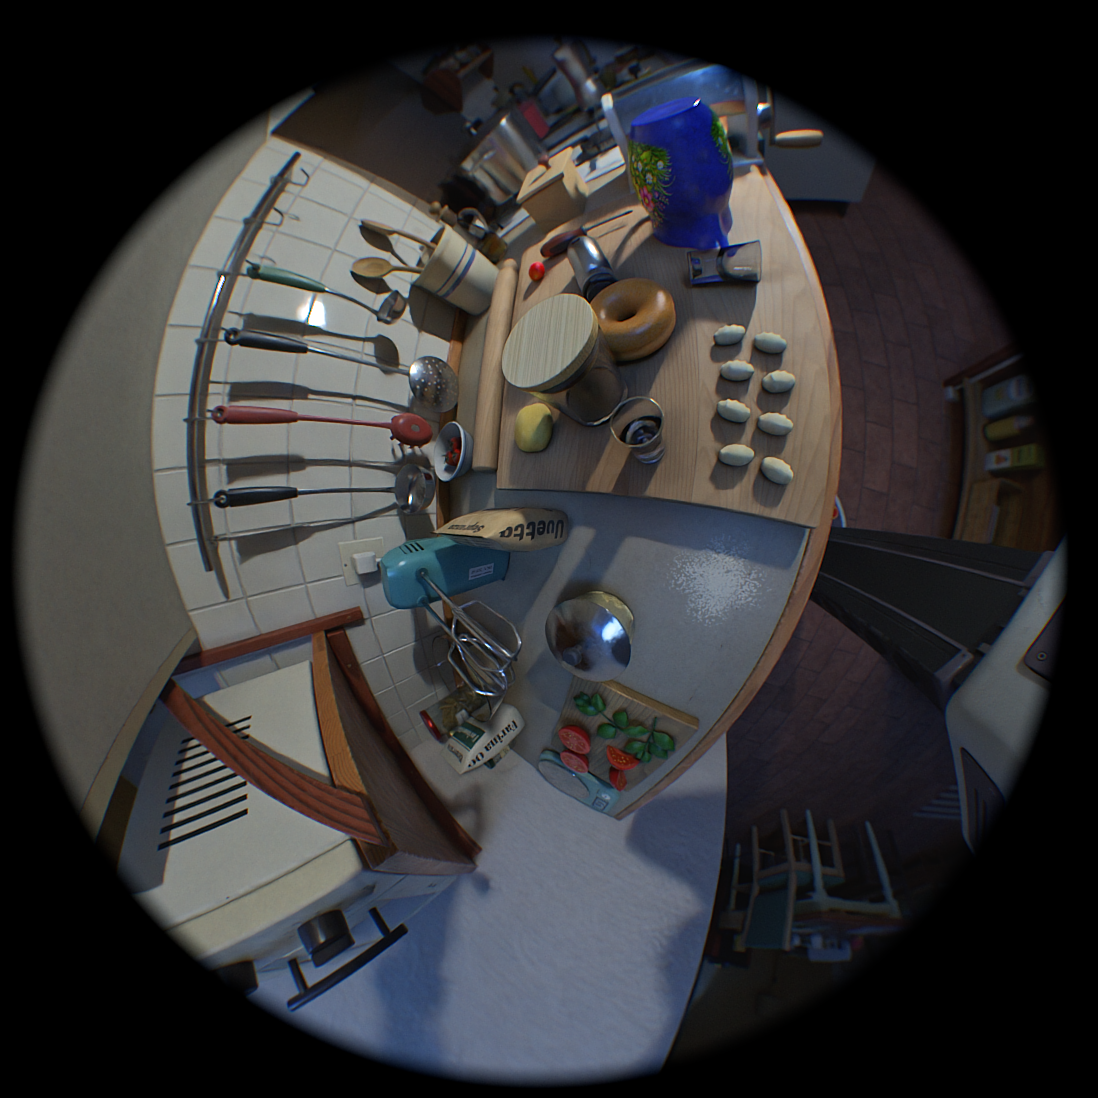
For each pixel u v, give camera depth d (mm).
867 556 162
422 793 329
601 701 249
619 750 252
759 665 147
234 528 135
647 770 226
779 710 616
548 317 98
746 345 89
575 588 276
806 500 96
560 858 230
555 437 229
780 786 525
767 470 107
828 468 85
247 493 122
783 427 90
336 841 50
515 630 150
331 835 52
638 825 287
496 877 182
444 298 226
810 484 92
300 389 156
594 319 85
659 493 175
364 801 70
